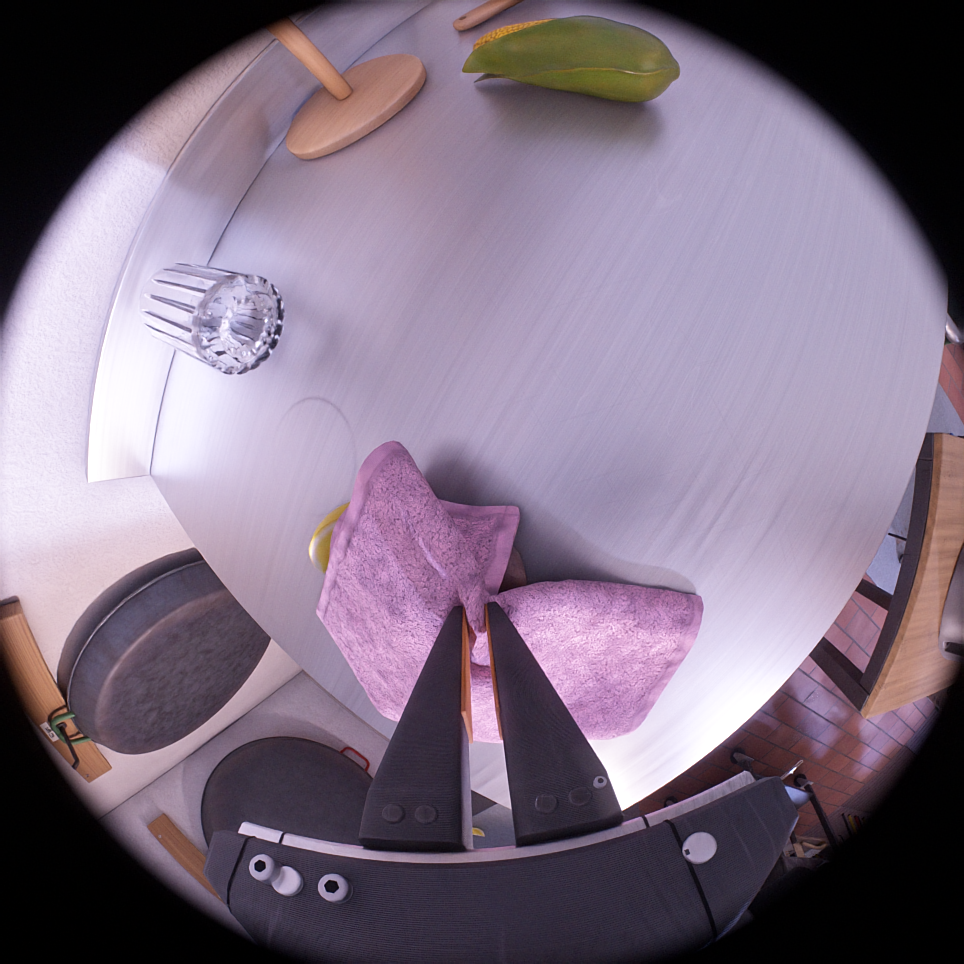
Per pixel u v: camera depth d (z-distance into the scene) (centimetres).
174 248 18.3
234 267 21.6
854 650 75.3
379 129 16.4
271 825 55.6
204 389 23.8
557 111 13.0
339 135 15.8
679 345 14.0
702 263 12.9
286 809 63.6
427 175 16.1
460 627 11.6
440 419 17.8
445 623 11.9
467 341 16.9
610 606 14.7
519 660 9.3
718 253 12.5
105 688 23.6
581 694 16.2
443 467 18.1
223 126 13.0
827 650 30.9
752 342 12.8
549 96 12.9
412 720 7.1
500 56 9.7
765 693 14.1
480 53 9.6
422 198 16.4
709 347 13.5
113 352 18.4
